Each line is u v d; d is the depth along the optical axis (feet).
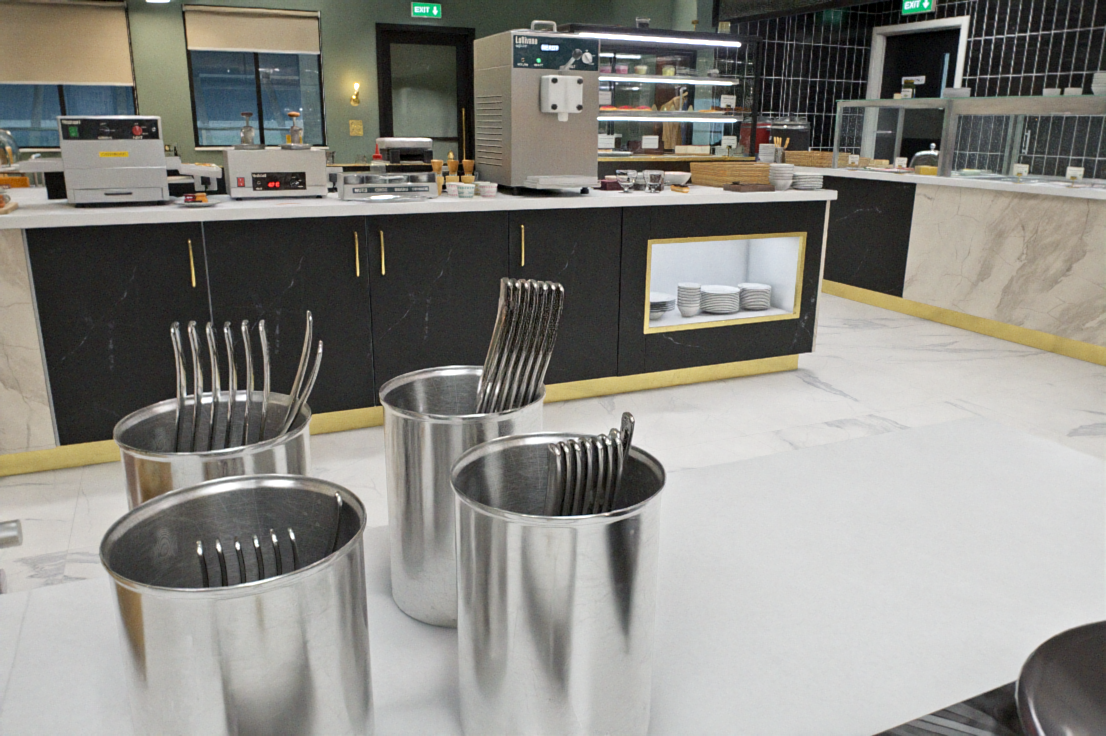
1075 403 12.518
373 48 30.805
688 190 12.280
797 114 25.347
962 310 17.075
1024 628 1.658
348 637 1.083
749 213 12.662
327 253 10.217
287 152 10.505
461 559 1.248
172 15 27.867
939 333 16.729
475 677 1.269
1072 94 15.529
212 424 1.399
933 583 1.822
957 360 14.787
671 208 12.072
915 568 1.884
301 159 10.596
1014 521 2.114
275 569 1.064
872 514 2.147
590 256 11.728
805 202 13.050
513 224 11.127
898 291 18.541
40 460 9.650
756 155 22.897
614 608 1.196
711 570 1.870
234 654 0.976
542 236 11.346
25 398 9.245
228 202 10.228
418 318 10.916
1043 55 20.903
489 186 11.055
